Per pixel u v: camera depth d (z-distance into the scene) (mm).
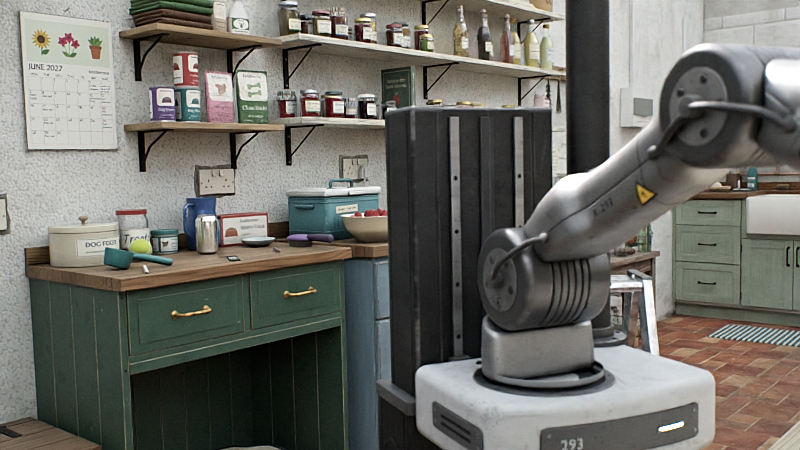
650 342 2595
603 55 946
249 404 2940
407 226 903
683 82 572
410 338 912
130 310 2033
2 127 2258
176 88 2509
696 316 5905
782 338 5096
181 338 2151
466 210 910
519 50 4011
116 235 2312
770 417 3582
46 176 2358
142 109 2589
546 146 946
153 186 2629
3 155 2263
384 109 3214
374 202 3004
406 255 910
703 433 819
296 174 3100
